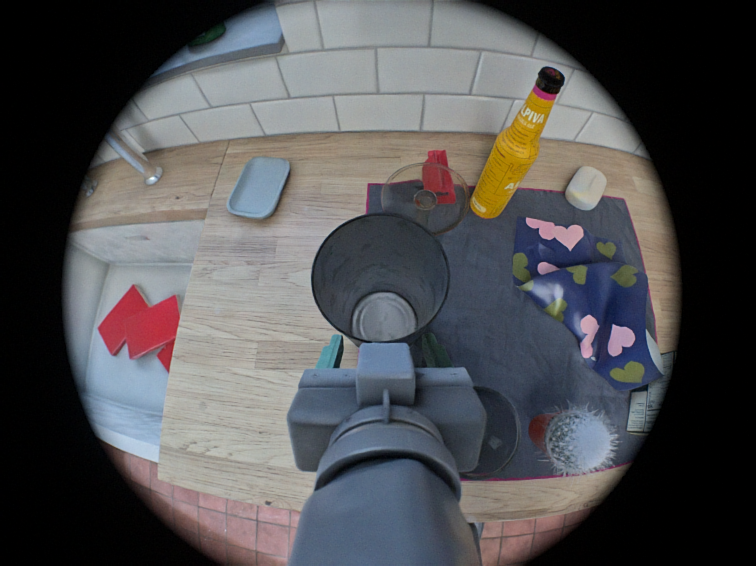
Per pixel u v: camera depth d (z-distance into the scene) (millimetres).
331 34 325
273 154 492
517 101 404
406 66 368
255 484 332
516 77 364
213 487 332
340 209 446
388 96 420
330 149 486
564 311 346
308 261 422
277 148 496
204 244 444
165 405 368
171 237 574
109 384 630
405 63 364
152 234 561
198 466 341
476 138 475
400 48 344
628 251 394
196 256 438
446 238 418
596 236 403
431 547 67
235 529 1063
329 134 498
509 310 377
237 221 452
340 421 141
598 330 344
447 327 378
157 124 460
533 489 310
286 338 388
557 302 351
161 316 644
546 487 309
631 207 418
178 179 493
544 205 426
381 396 144
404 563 63
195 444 350
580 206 406
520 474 315
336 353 230
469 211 429
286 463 339
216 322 401
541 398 341
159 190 490
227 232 447
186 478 336
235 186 451
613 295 333
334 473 118
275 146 498
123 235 565
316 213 447
